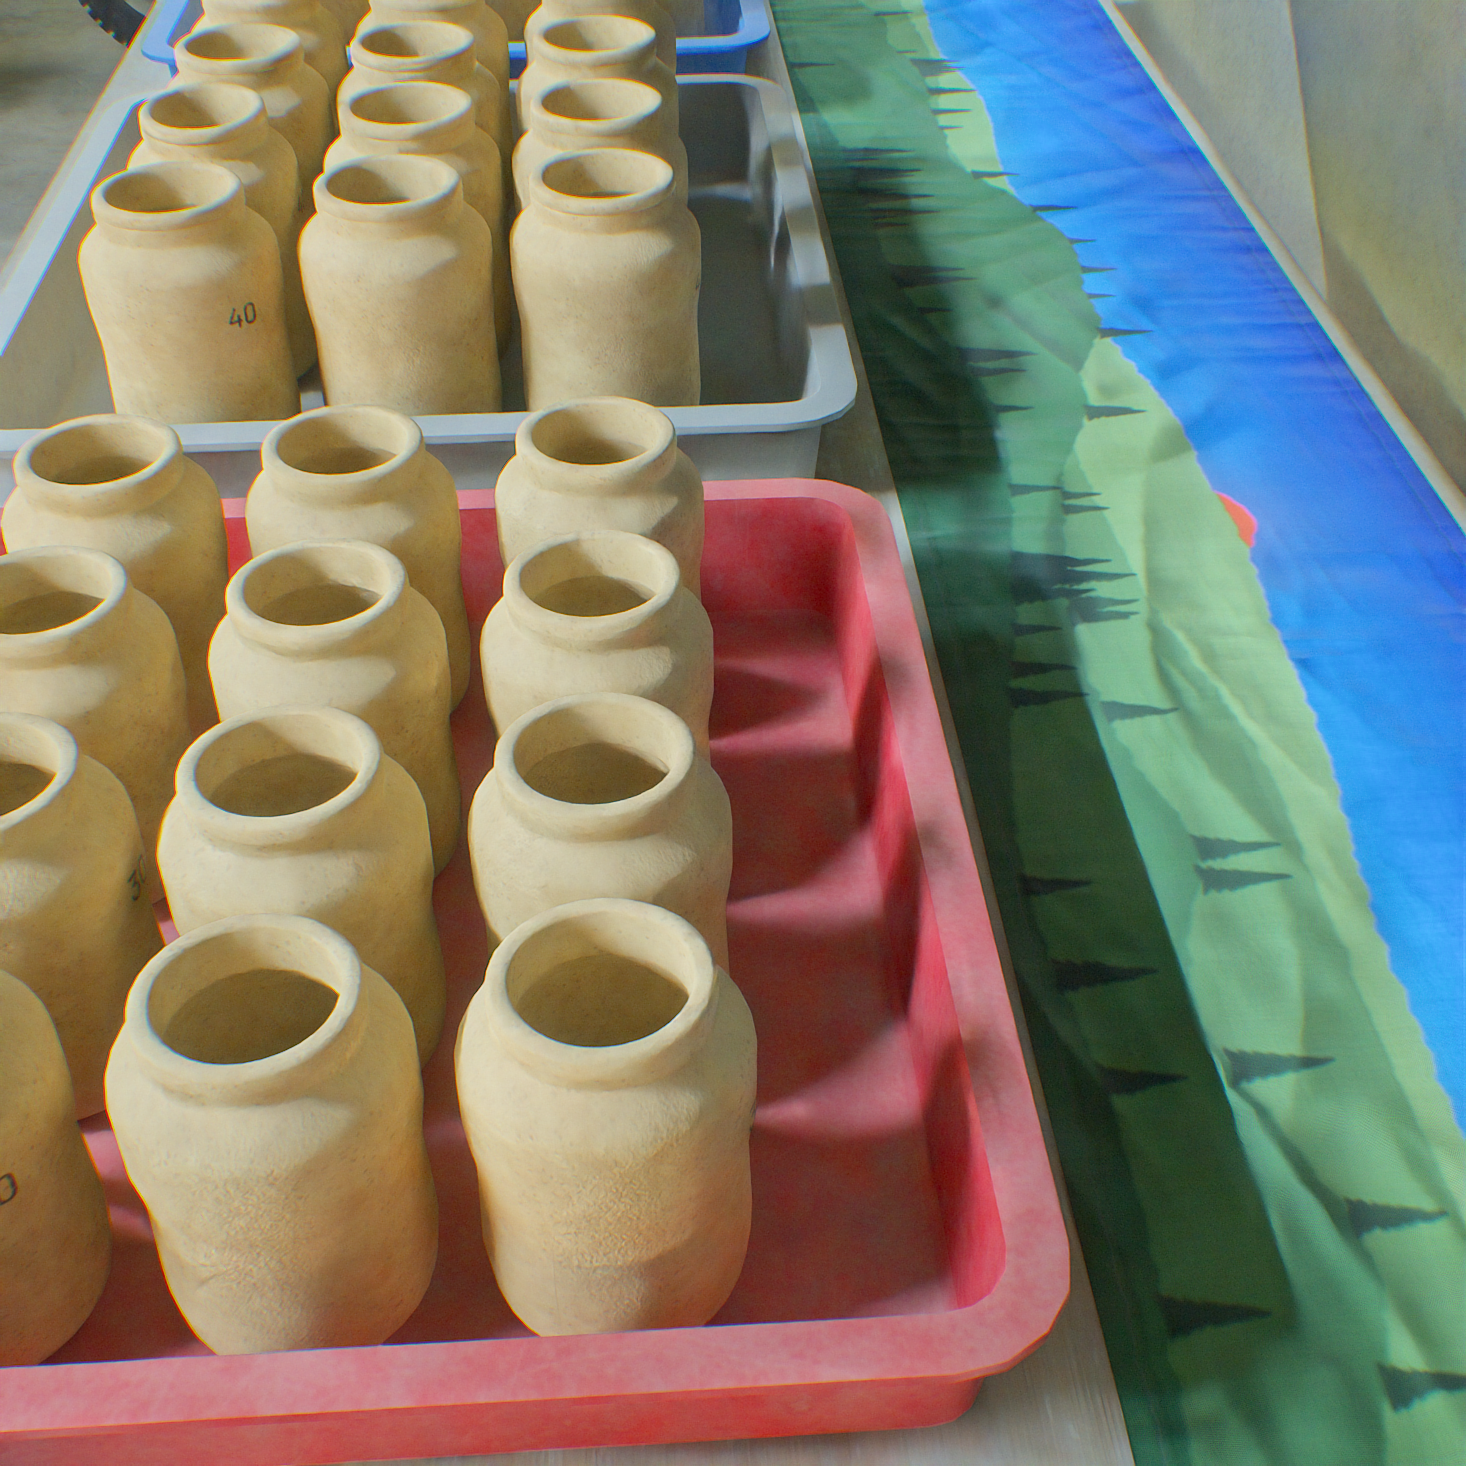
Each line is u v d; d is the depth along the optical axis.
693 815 0.454
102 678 0.503
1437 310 0.884
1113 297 0.890
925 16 1.221
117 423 0.587
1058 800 0.601
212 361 0.703
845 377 0.723
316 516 0.562
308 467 0.600
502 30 0.899
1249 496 0.747
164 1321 0.448
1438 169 0.876
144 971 0.397
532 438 0.579
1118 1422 0.429
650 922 0.410
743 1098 0.400
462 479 0.719
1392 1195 0.478
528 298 0.710
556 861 0.443
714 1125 0.391
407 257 0.686
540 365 0.727
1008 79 1.127
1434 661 0.659
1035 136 1.054
